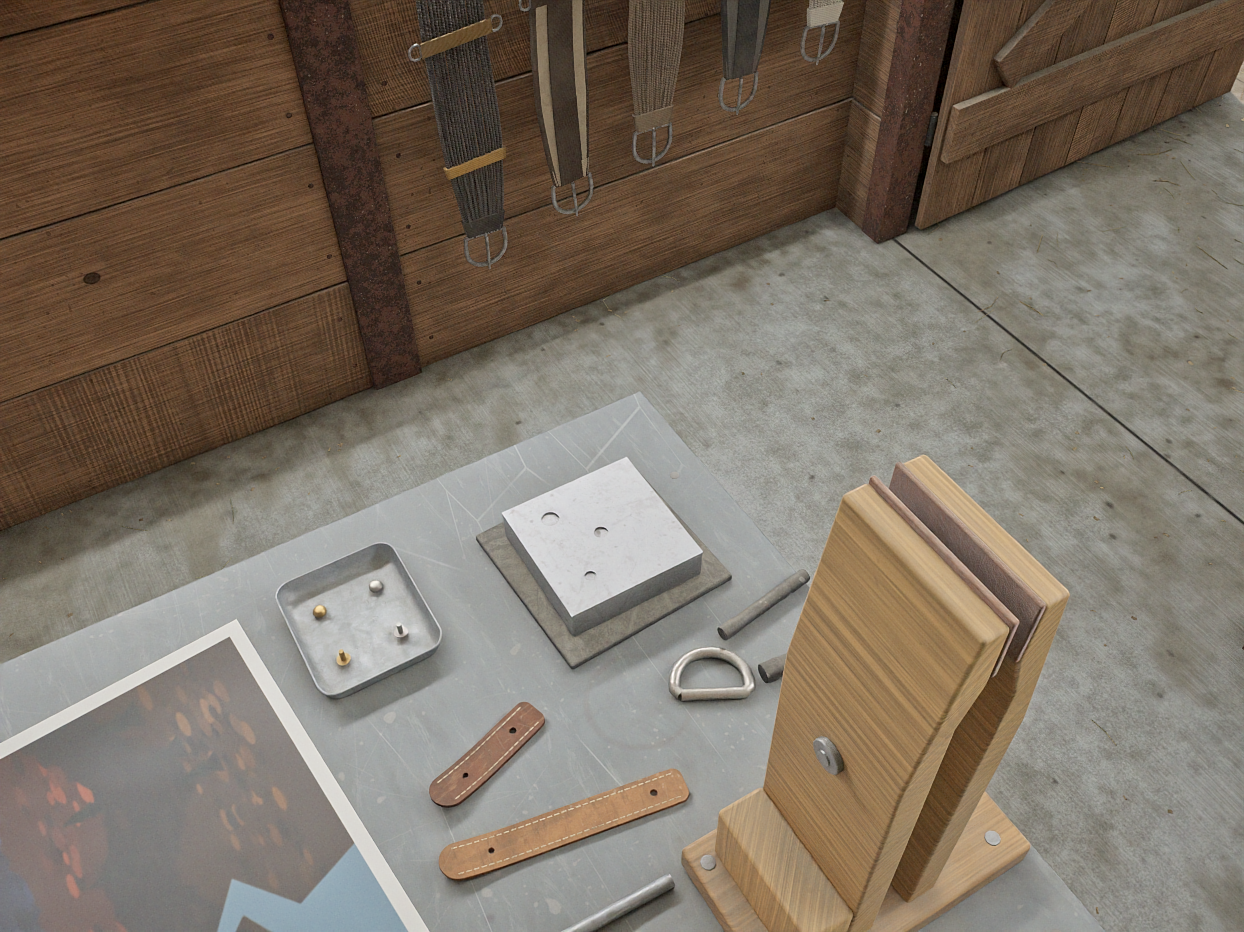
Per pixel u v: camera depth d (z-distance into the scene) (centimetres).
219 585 78.1
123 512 206.0
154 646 74.9
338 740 70.2
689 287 246.5
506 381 227.6
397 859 65.1
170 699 71.9
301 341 210.0
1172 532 200.5
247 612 76.6
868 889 53.9
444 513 82.1
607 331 237.3
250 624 75.9
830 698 48.6
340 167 189.2
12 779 68.2
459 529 81.1
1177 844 162.9
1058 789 168.7
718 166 236.5
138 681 72.4
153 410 203.1
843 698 47.8
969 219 261.6
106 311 185.6
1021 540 199.6
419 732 70.5
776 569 78.5
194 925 62.6
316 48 173.7
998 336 235.0
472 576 78.4
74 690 72.7
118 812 67.1
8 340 180.2
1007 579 40.9
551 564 75.1
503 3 186.6
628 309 241.9
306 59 174.0
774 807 59.6
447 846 64.8
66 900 63.6
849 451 214.1
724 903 61.3
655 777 68.0
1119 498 205.8
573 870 64.6
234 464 213.5
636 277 245.5
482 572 78.6
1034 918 62.5
